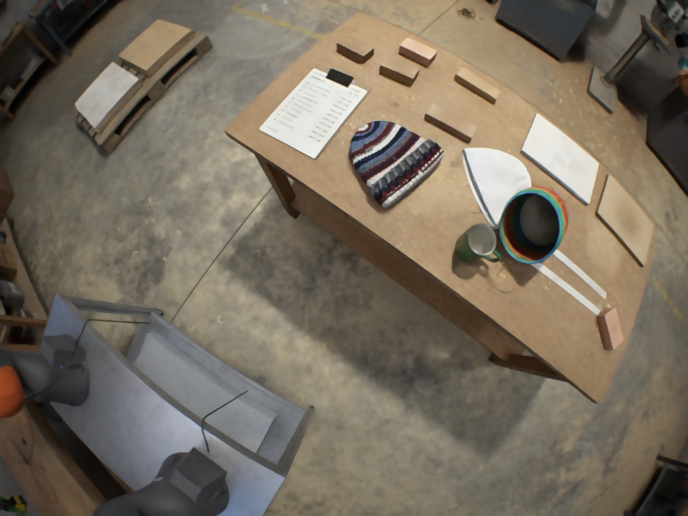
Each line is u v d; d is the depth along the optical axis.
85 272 1.722
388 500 1.381
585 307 0.755
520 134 0.883
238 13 2.207
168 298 1.669
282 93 0.936
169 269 1.706
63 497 0.610
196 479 0.613
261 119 0.915
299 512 1.375
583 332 0.739
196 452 0.728
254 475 0.729
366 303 1.635
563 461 1.354
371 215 0.835
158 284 1.689
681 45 0.935
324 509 1.378
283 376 1.562
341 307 1.634
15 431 0.663
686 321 1.470
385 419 1.496
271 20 2.151
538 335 0.747
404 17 2.116
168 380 1.325
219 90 1.985
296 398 1.535
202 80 2.021
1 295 1.316
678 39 0.936
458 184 0.848
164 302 1.664
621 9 1.318
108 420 0.761
